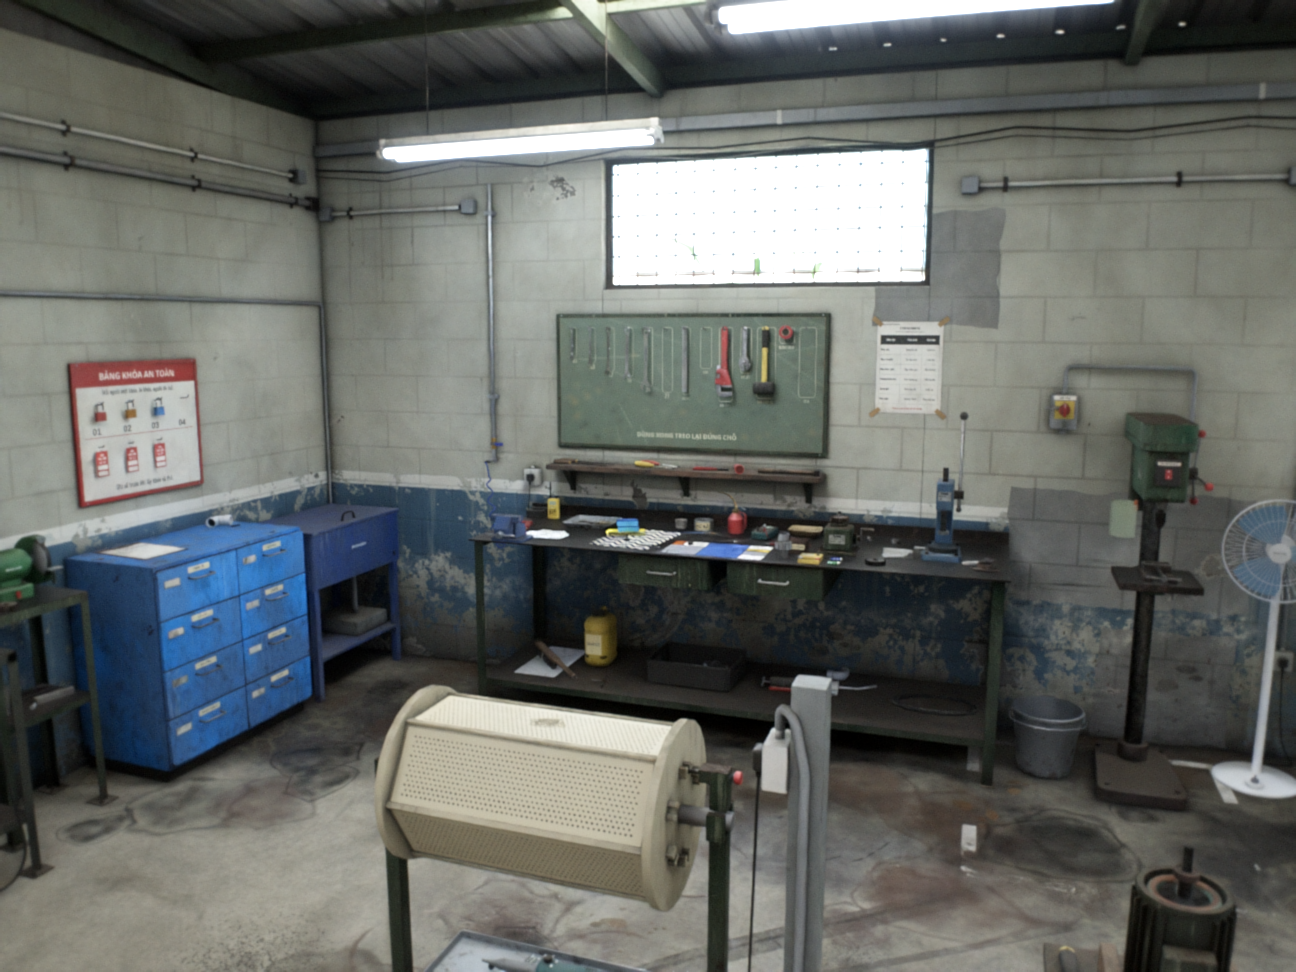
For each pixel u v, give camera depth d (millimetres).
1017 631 4552
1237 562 4204
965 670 4656
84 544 4116
